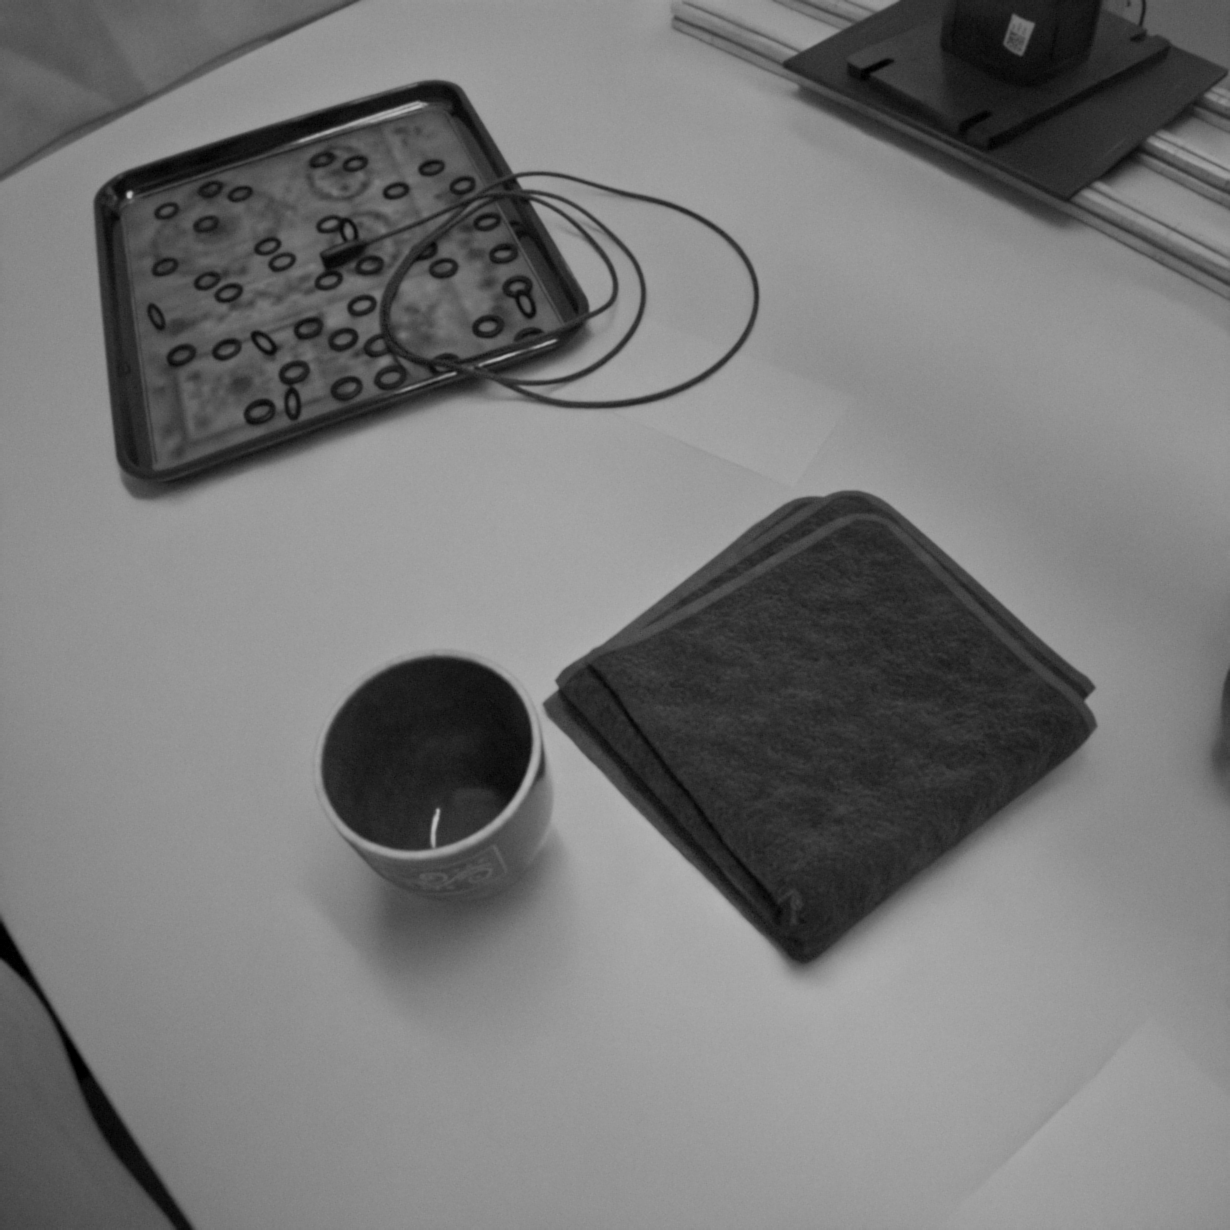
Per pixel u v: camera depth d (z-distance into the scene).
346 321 0.613
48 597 0.499
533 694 0.466
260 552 0.514
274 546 0.516
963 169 0.693
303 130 0.727
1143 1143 0.352
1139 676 0.466
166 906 0.408
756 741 0.423
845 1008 0.385
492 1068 0.373
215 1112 0.361
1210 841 0.419
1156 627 0.481
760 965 0.395
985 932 0.400
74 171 0.725
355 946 0.400
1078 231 0.653
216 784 0.440
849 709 0.431
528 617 0.490
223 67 0.805
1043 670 0.438
